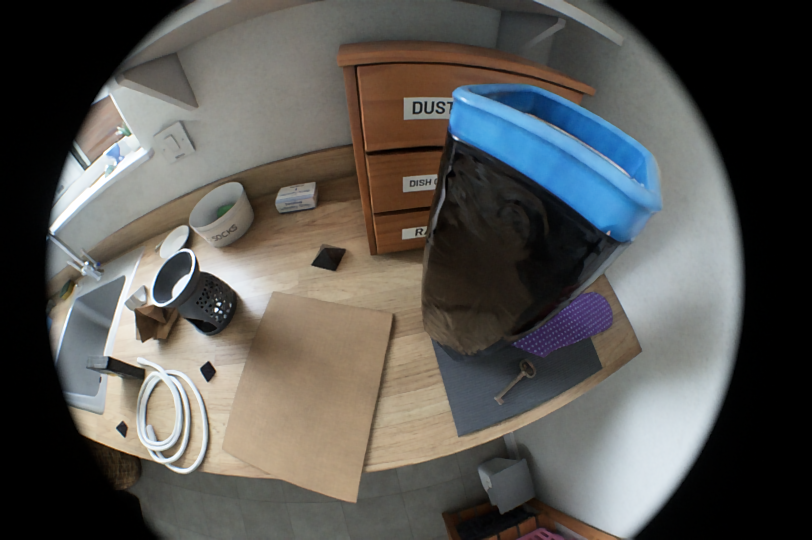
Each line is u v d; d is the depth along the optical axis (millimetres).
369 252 411
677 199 185
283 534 659
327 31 256
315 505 772
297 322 339
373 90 169
